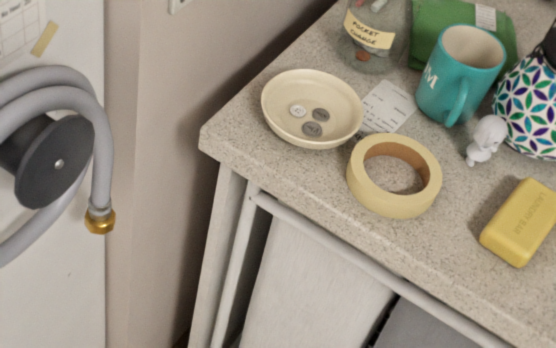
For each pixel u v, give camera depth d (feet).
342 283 3.466
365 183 2.669
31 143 2.023
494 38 2.937
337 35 3.284
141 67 2.535
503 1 3.656
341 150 2.860
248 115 2.894
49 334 3.425
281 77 2.934
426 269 2.595
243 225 3.473
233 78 3.317
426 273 2.608
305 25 3.779
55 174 2.119
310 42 3.224
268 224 4.250
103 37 2.490
